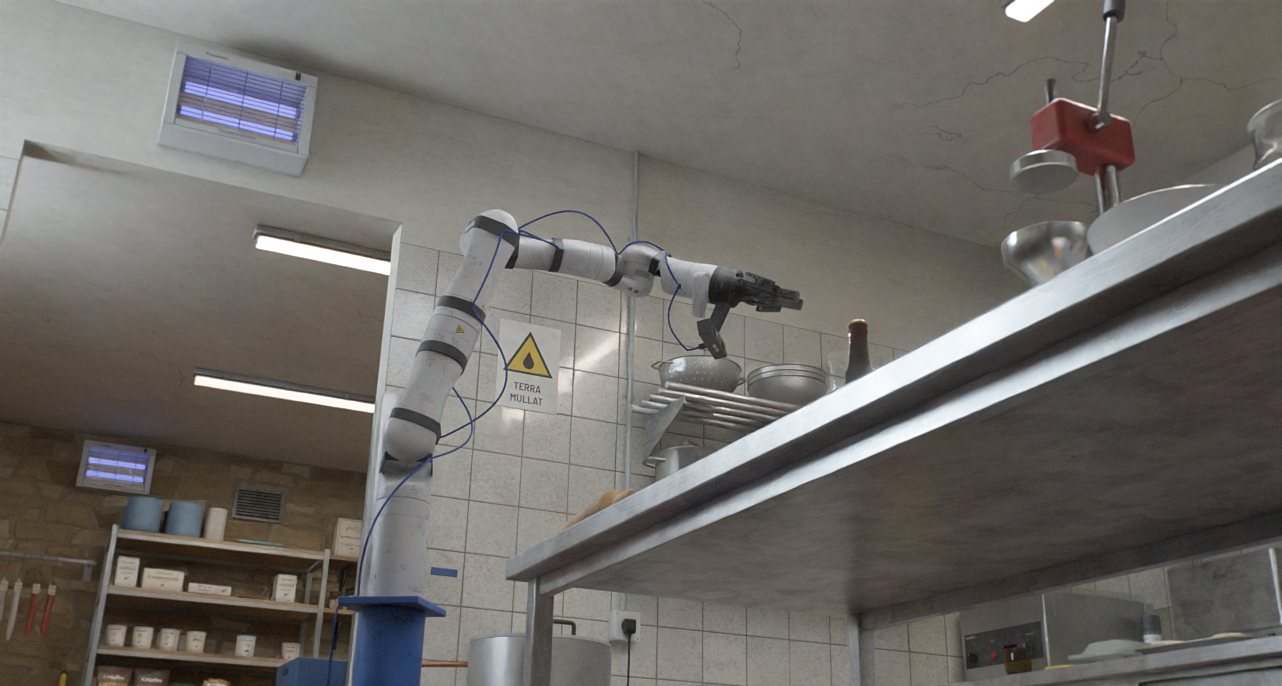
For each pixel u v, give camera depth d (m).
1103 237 1.153
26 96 3.457
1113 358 1.117
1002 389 1.233
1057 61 3.734
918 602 2.405
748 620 3.902
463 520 3.606
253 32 3.697
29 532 7.211
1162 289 1.062
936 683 4.127
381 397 3.644
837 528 1.889
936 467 1.574
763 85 3.890
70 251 5.138
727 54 3.741
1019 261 1.549
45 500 7.312
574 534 2.062
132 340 6.060
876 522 1.848
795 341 4.331
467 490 3.640
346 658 7.757
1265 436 1.426
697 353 4.140
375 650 2.025
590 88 3.929
